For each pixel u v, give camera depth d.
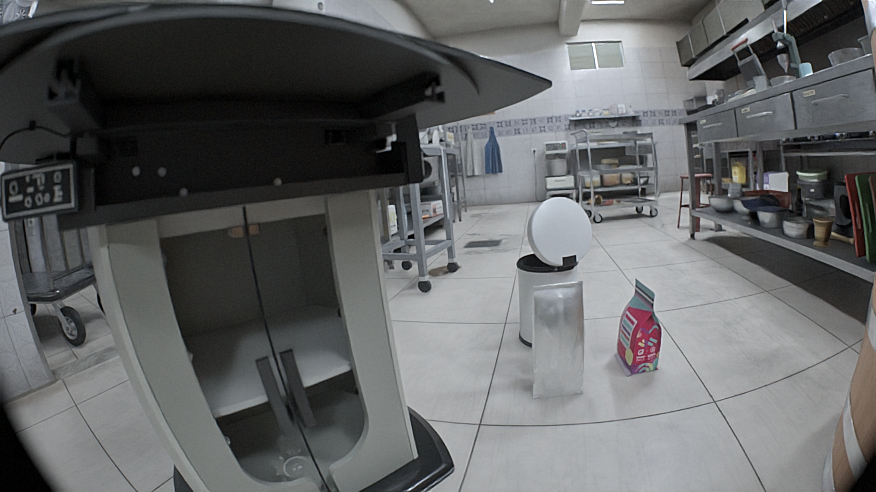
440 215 3.449
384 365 0.520
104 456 0.302
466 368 0.966
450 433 0.666
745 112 1.175
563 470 0.496
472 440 0.634
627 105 5.355
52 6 1.266
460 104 0.610
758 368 0.576
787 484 0.196
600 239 2.488
